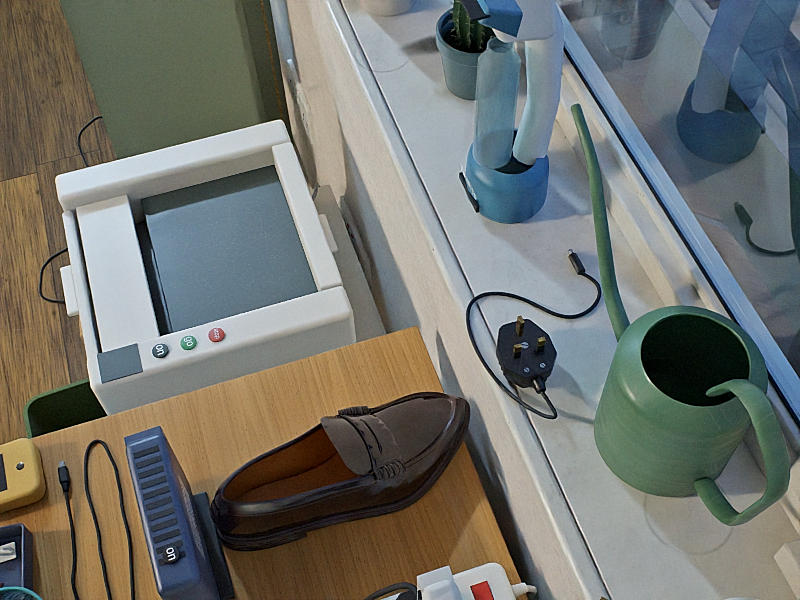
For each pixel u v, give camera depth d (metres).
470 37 1.005
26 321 2.053
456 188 0.999
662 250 0.912
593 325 0.903
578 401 0.859
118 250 1.300
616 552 0.783
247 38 1.675
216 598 0.923
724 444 0.731
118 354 1.183
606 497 0.809
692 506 0.803
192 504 0.985
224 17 1.615
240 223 1.341
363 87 1.086
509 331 0.871
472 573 0.952
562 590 0.914
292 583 0.981
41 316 2.059
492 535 1.004
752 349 0.739
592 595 0.764
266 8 1.702
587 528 0.794
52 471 1.056
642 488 0.804
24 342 2.024
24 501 1.023
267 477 1.008
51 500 1.037
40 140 2.344
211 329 1.197
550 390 0.866
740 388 0.665
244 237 1.327
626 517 0.799
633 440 0.757
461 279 0.936
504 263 0.945
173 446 1.069
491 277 0.936
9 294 2.093
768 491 0.660
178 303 1.269
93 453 1.066
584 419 0.849
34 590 0.983
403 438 1.003
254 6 1.691
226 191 1.374
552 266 0.942
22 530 0.989
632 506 0.804
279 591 0.977
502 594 0.940
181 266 1.302
